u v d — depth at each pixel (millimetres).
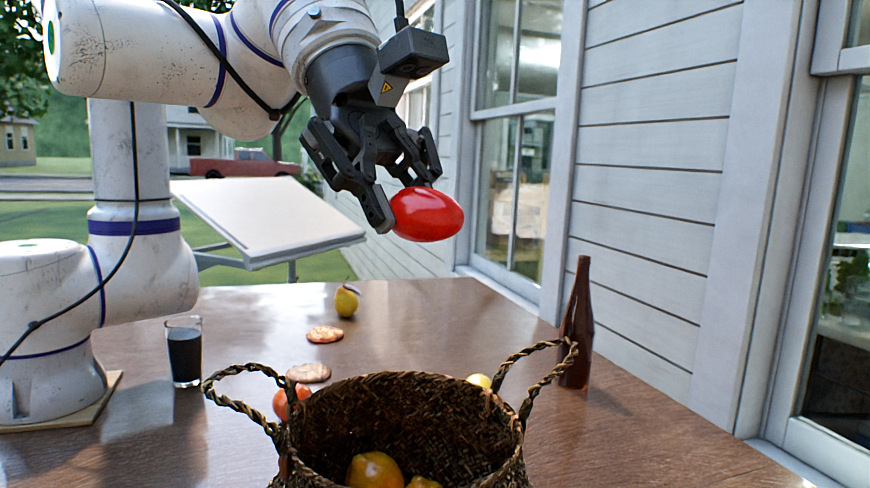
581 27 1414
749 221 918
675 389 1126
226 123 577
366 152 409
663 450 830
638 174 1231
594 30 1384
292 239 2645
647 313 1210
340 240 2974
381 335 1310
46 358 807
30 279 776
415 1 3022
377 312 1498
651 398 1018
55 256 801
